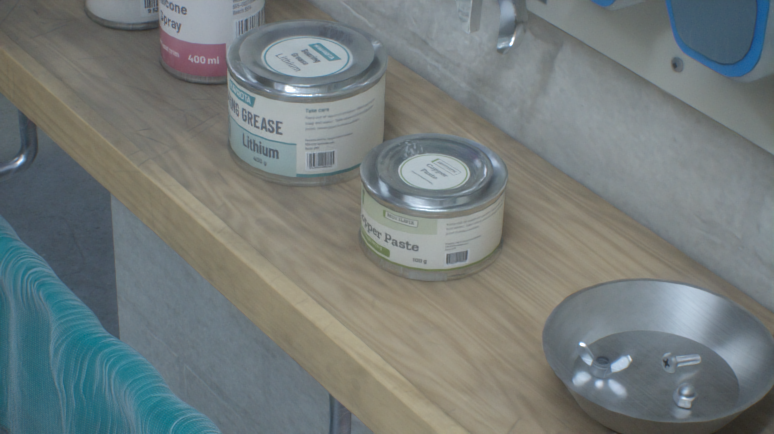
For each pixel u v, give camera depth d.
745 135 0.888
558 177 1.042
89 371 1.044
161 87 1.117
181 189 1.002
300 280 0.949
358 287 0.946
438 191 0.937
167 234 1.015
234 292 0.967
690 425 0.816
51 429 1.140
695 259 0.980
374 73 1.018
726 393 0.860
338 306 0.931
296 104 0.998
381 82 1.026
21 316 1.113
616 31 0.943
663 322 0.900
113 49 1.157
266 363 1.456
